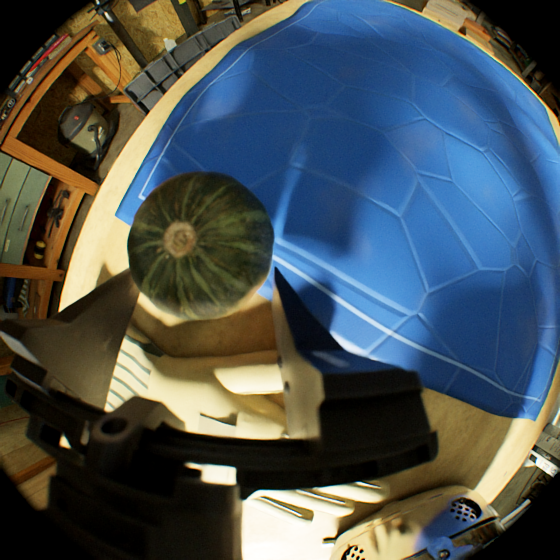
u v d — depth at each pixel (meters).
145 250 0.082
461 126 0.129
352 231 0.135
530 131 0.120
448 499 0.083
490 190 0.127
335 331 0.132
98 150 0.992
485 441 0.113
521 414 0.106
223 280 0.085
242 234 0.085
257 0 1.238
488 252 0.122
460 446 0.117
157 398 0.118
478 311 0.124
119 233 0.151
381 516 0.102
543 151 0.118
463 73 0.133
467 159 0.128
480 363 0.119
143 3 0.563
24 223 0.668
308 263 0.136
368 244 0.133
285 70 0.146
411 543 0.057
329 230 0.136
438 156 0.133
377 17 0.149
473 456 0.113
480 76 0.128
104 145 1.094
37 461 0.592
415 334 0.126
